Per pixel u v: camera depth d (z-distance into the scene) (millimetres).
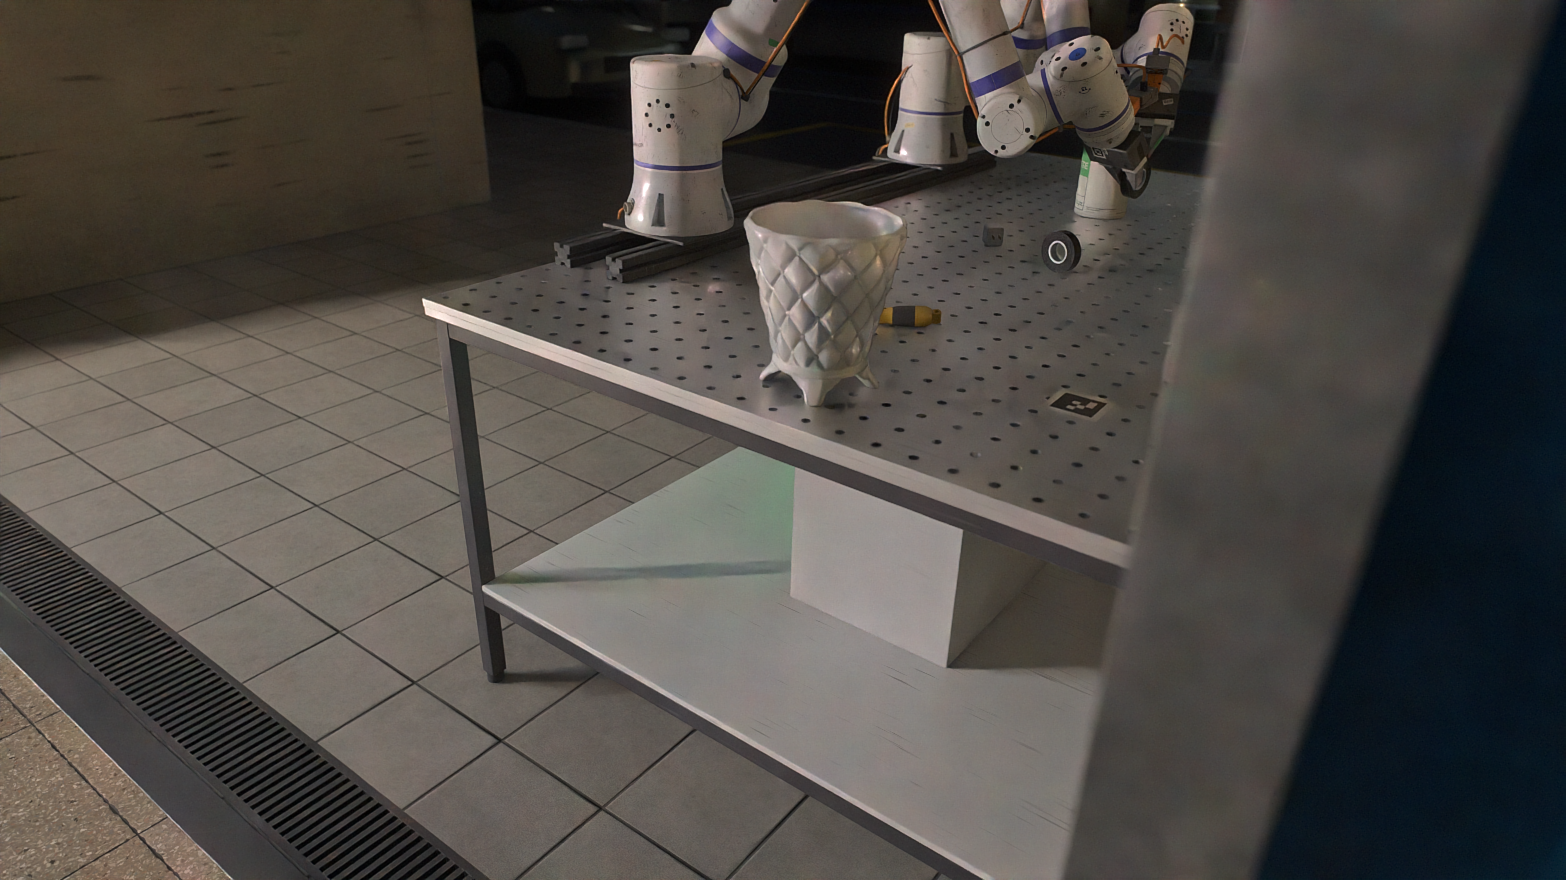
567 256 1718
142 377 3131
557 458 2719
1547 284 284
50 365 3196
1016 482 1072
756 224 1228
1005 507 1035
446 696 1856
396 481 2581
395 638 2005
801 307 1177
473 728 1783
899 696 1551
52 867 1496
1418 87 250
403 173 4872
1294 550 309
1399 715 351
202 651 1953
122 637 1986
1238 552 320
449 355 1591
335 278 4080
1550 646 315
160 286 3929
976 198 2302
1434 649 336
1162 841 377
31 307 3674
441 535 2354
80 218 3827
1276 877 403
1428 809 357
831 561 1686
